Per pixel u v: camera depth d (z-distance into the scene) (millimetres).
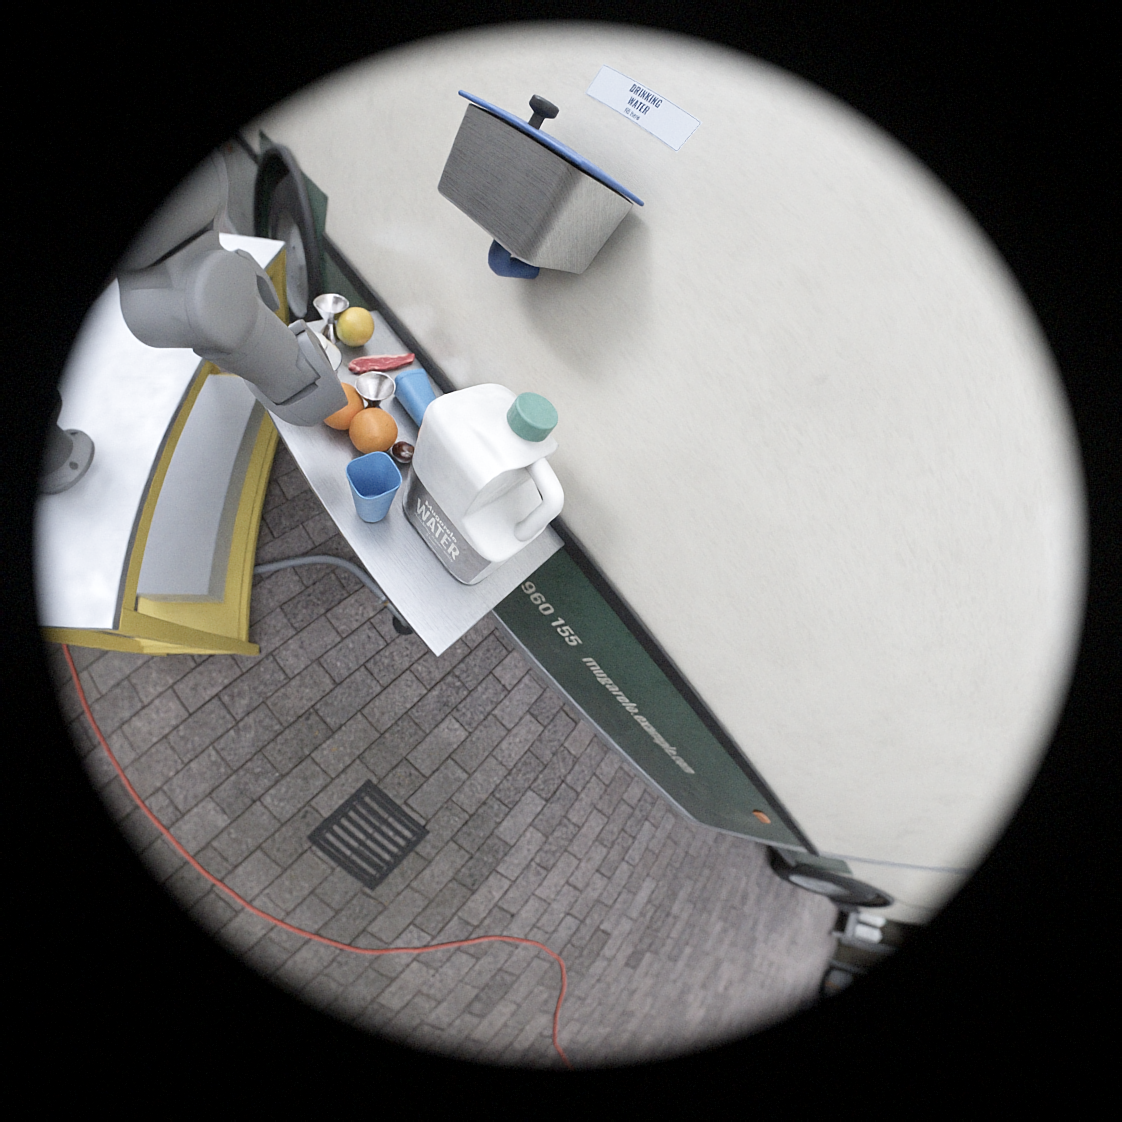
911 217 120
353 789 683
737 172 178
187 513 506
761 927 1150
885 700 357
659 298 300
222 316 119
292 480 884
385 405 508
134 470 239
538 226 212
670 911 966
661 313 309
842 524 306
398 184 363
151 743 423
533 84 189
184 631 340
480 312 446
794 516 341
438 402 297
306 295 860
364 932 501
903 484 240
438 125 266
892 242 142
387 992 426
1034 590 167
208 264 94
